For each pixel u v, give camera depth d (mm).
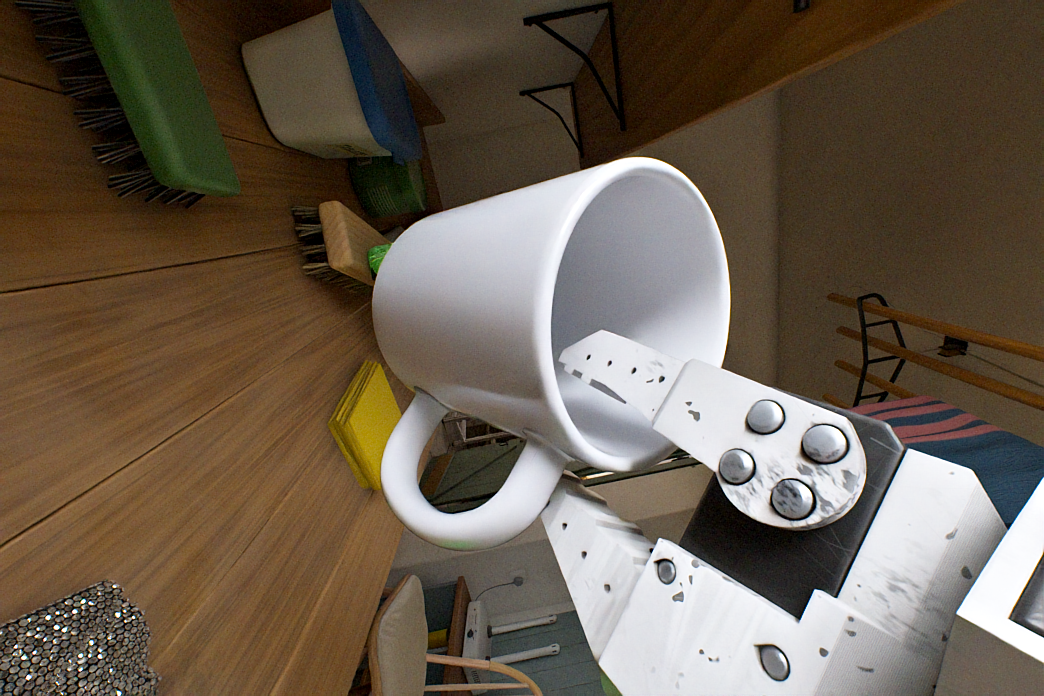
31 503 182
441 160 1693
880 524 65
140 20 238
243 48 391
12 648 160
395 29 653
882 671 59
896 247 1322
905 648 59
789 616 66
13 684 156
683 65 493
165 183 242
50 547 185
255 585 285
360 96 389
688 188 116
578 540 106
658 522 2386
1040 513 51
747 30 365
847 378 1646
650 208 130
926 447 891
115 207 242
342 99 397
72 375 204
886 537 64
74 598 182
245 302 330
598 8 699
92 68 241
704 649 71
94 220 229
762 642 66
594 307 179
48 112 221
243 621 271
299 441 362
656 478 2661
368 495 467
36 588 179
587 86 996
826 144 1520
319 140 423
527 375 93
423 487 3028
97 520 203
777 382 2145
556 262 87
